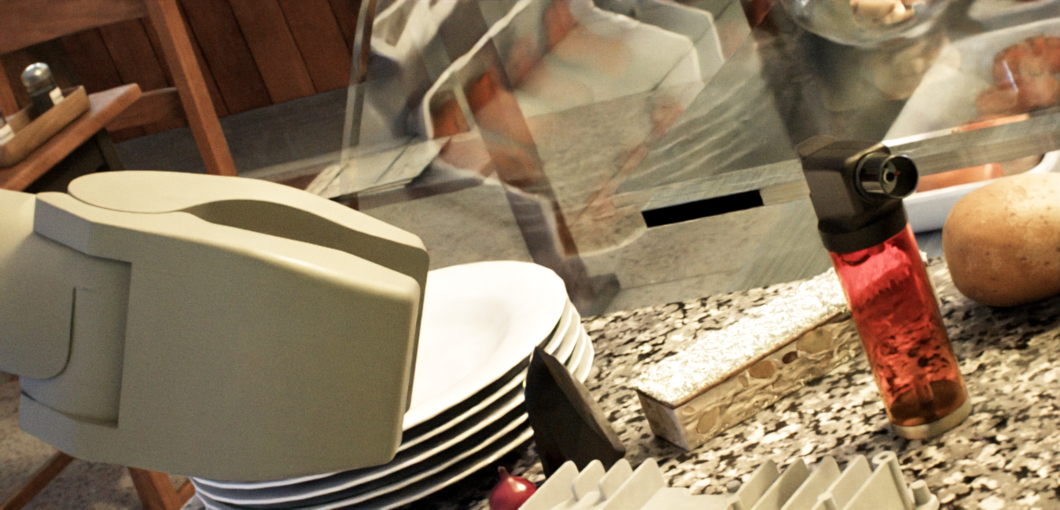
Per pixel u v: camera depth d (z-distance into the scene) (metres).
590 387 1.313
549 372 1.182
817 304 1.225
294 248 0.814
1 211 0.836
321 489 1.220
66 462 3.901
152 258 0.807
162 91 3.757
